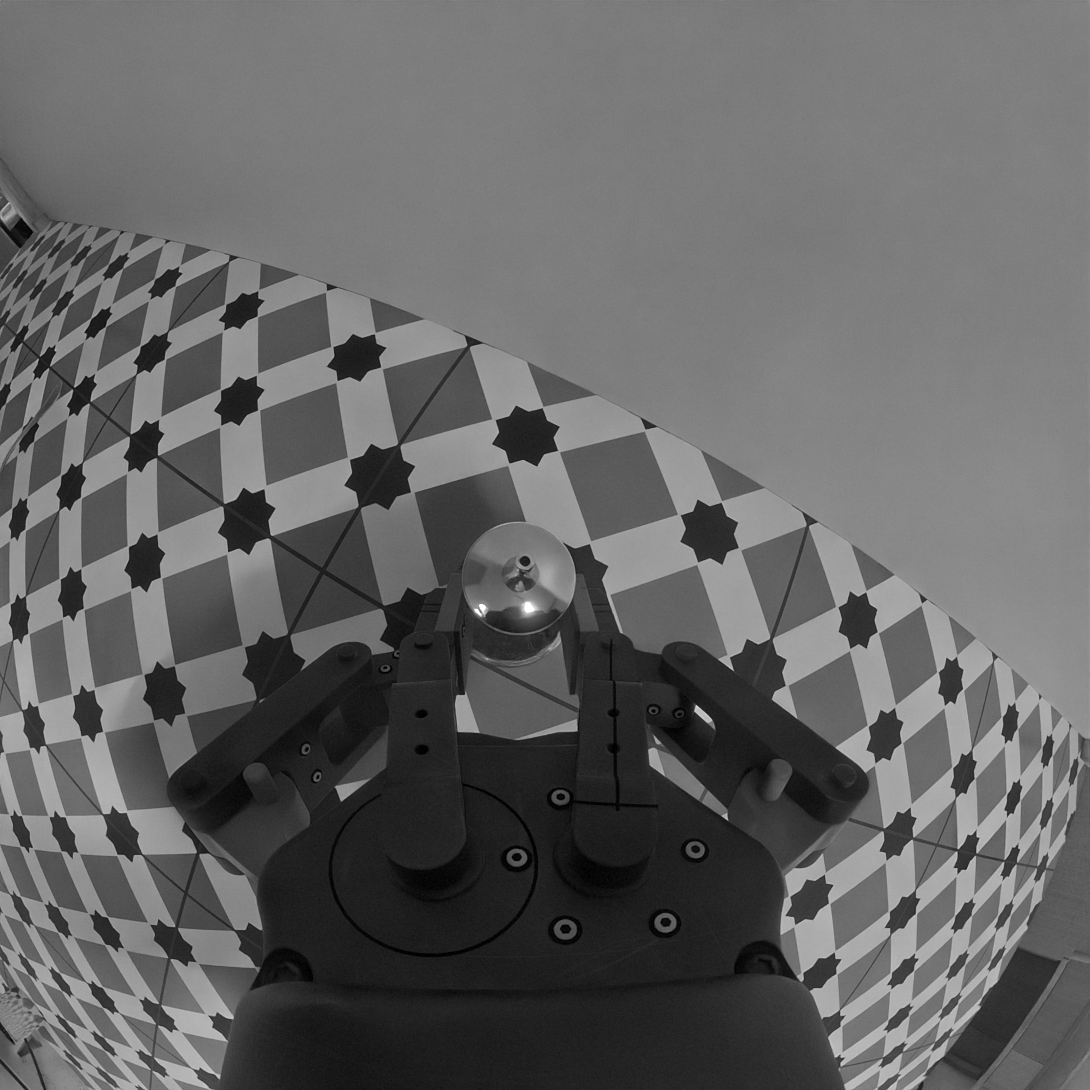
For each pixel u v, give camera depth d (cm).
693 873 5.4
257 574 24.6
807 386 19.0
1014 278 8.0
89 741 20.3
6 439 23.9
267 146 16.7
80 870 17.1
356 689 9.7
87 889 16.8
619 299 20.3
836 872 23.2
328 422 27.1
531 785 7.1
